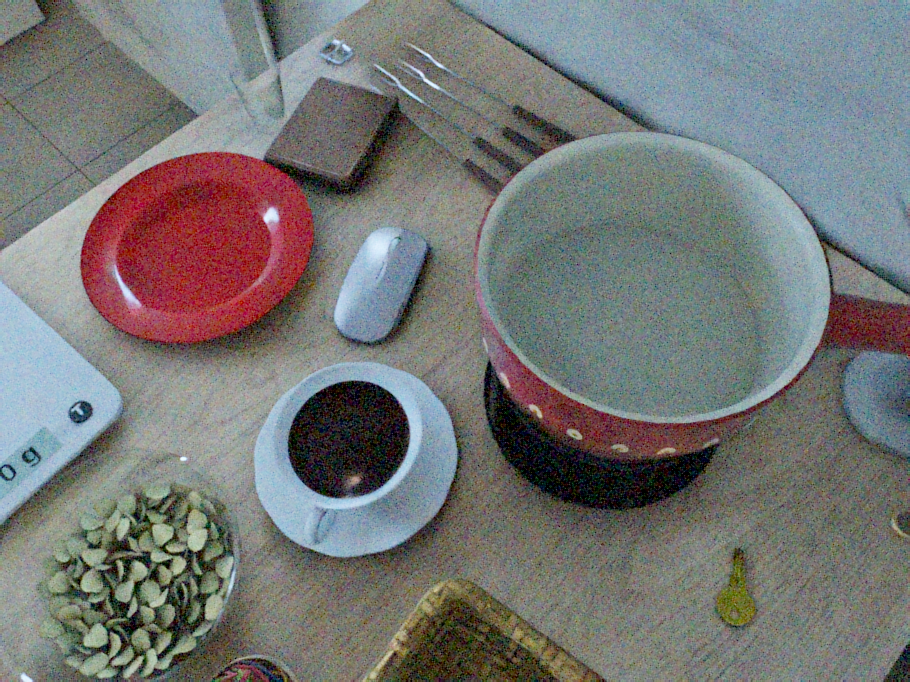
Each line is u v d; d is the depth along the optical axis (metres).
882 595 0.526
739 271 0.505
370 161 0.708
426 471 0.562
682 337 0.492
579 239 0.530
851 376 0.593
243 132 0.738
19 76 1.841
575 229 0.534
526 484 0.568
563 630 0.520
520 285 0.513
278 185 0.684
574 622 0.522
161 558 0.521
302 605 0.531
